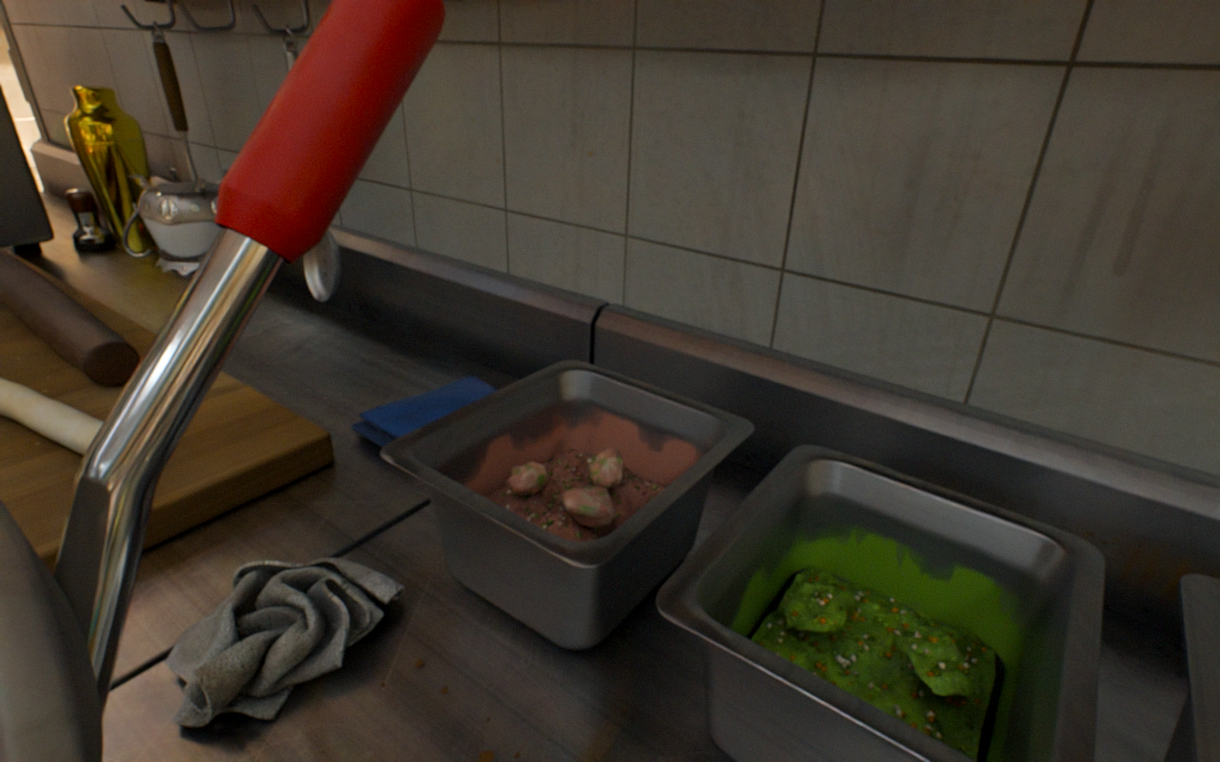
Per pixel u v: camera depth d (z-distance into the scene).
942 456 0.452
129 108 1.094
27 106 2.688
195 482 0.451
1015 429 0.429
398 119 0.712
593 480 0.414
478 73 0.623
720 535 0.317
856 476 0.379
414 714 0.333
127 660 0.355
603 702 0.345
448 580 0.420
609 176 0.576
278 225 0.180
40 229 0.971
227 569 0.419
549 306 0.630
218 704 0.312
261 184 0.177
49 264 0.957
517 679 0.355
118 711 0.328
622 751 0.320
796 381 0.503
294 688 0.343
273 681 0.330
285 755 0.311
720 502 0.509
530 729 0.329
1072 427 0.429
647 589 0.397
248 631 0.349
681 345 0.556
